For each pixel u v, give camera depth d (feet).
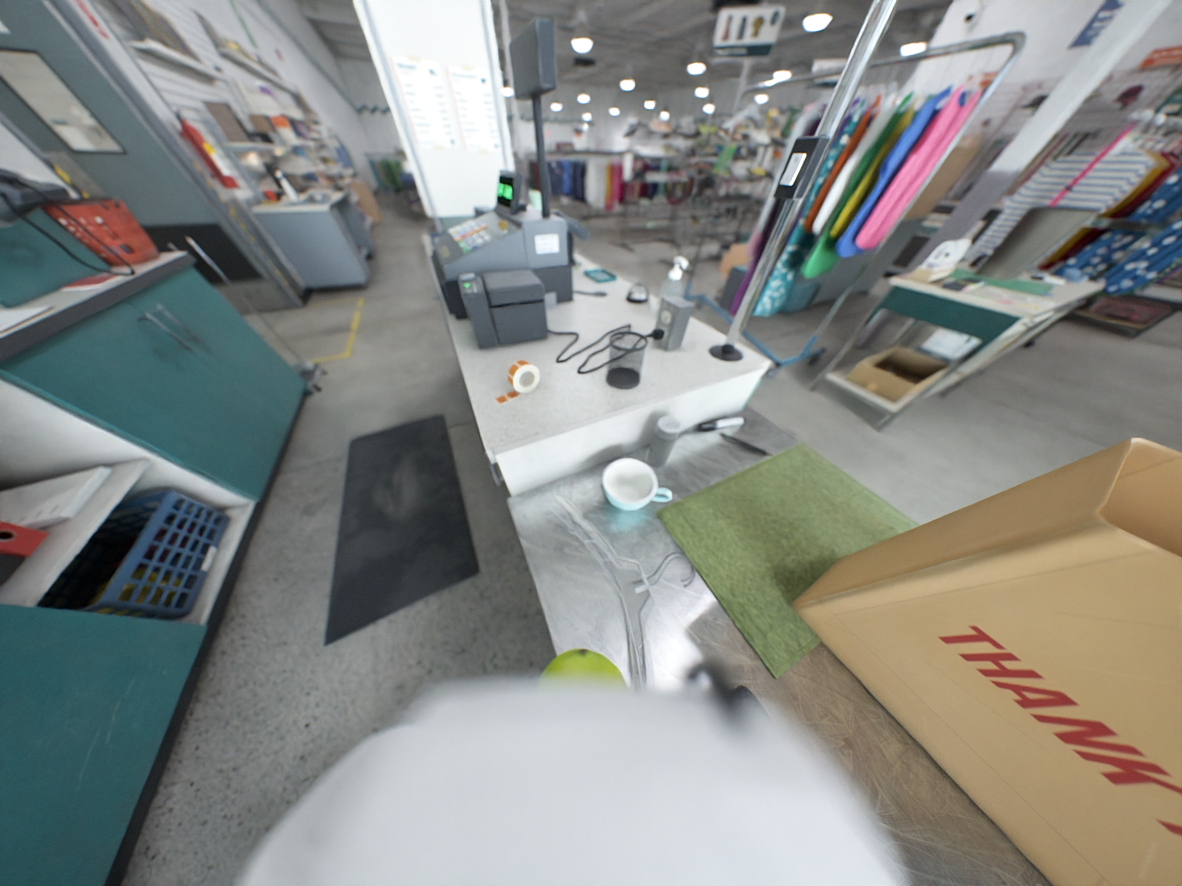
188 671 2.790
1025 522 0.695
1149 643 0.551
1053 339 9.059
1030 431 5.913
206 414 3.878
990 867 0.870
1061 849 0.796
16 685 1.929
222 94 9.936
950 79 13.609
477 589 3.640
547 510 1.736
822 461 2.024
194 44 9.338
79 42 5.792
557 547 1.572
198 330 4.211
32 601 2.169
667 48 47.337
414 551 3.952
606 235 20.686
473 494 4.666
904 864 0.872
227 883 2.155
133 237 3.825
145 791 2.404
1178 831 0.606
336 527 4.227
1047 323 5.693
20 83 17.246
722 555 1.534
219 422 4.020
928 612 0.862
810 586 1.416
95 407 2.811
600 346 2.319
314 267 10.638
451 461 5.150
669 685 1.163
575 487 1.860
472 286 2.012
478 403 1.765
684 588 1.428
